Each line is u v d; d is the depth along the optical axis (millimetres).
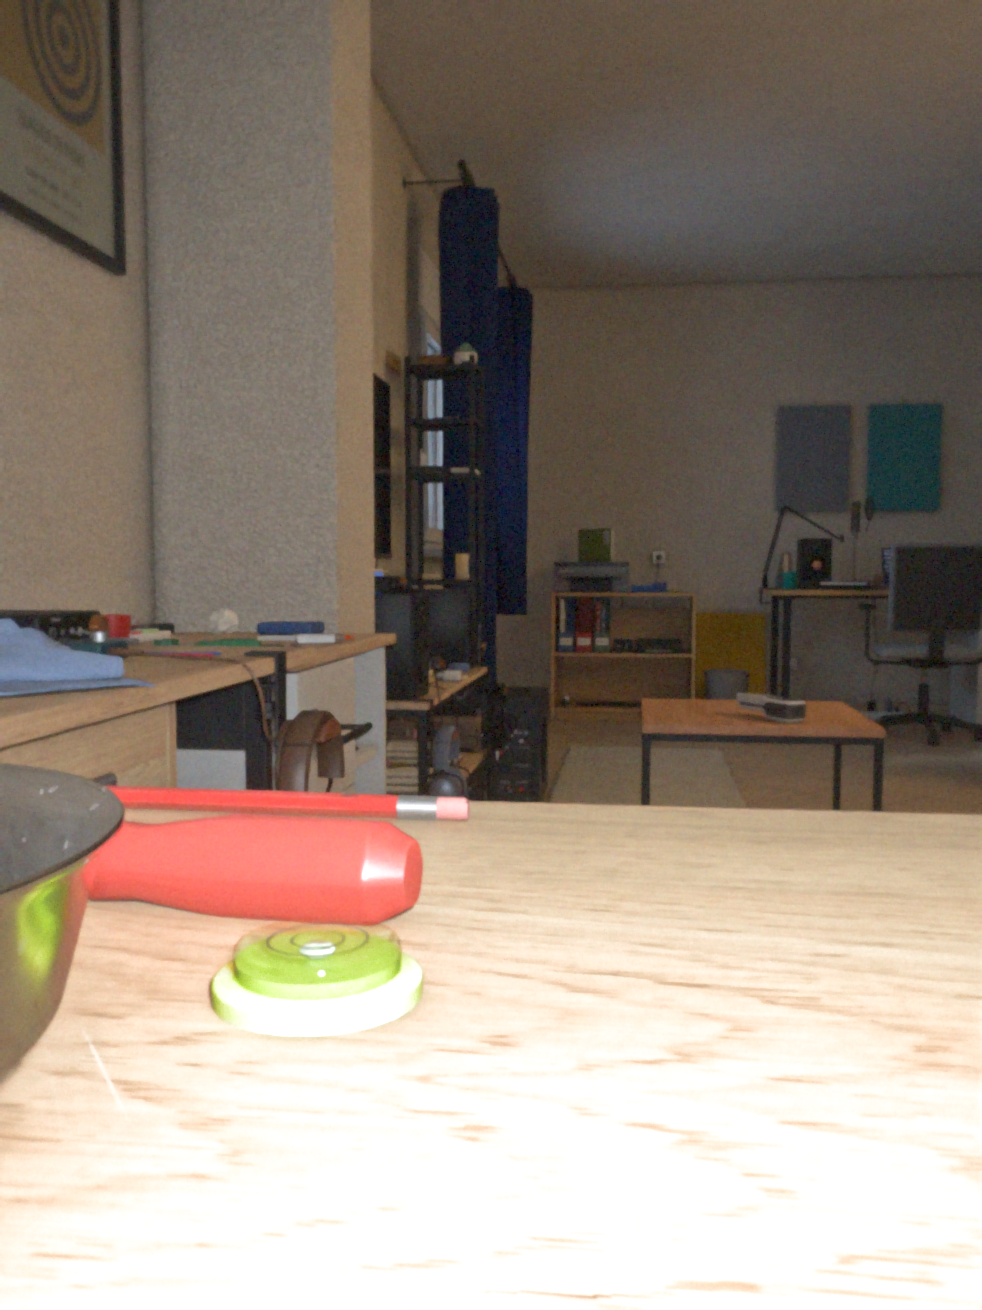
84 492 1875
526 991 216
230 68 2051
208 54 2054
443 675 3168
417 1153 156
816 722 2864
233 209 2070
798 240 5663
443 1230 138
